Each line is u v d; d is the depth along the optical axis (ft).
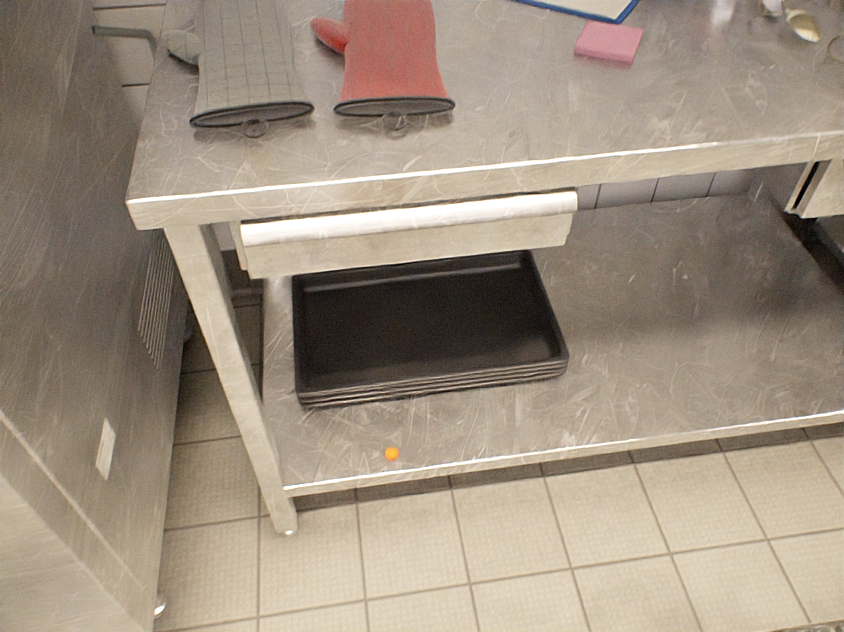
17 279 2.653
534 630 4.167
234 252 5.710
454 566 4.428
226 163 2.488
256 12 3.072
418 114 2.687
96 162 3.666
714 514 4.653
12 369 2.536
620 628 4.173
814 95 2.754
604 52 2.946
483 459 4.199
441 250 2.837
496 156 2.505
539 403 4.469
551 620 4.205
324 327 4.729
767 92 2.772
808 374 4.611
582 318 4.955
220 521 4.645
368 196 2.479
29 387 2.647
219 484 4.827
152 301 4.375
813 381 4.572
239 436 5.085
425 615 4.229
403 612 4.242
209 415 5.210
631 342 4.804
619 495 4.749
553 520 4.630
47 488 2.703
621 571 4.401
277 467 3.908
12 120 2.773
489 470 4.882
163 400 4.363
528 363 4.353
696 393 4.513
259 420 3.531
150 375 4.157
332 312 4.821
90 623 3.391
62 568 2.932
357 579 4.378
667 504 4.703
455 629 4.174
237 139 2.588
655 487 4.787
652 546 4.508
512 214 2.615
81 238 3.334
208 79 2.750
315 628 4.184
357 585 4.353
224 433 5.103
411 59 2.825
